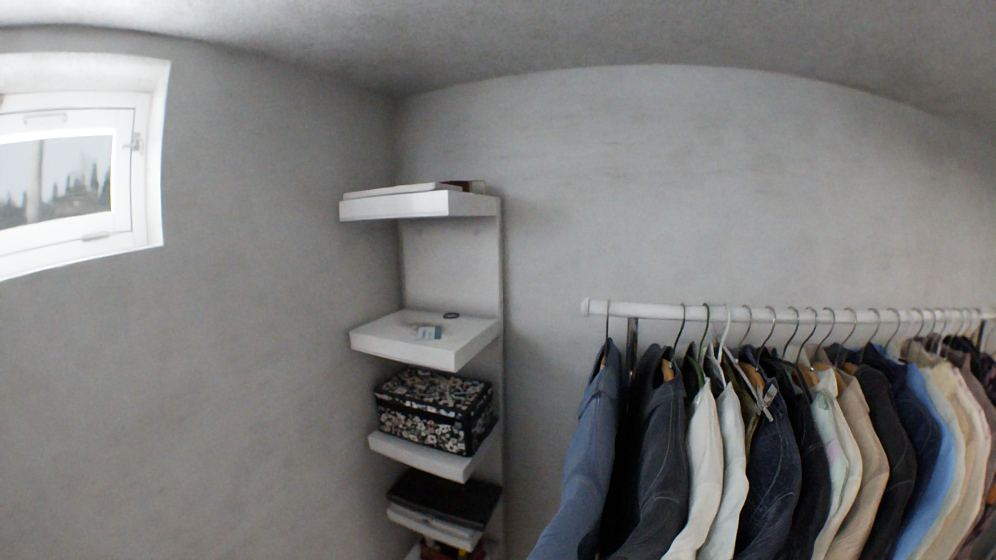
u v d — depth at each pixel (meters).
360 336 0.730
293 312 0.643
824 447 0.251
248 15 0.335
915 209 0.388
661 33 0.495
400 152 0.940
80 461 0.158
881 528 0.131
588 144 0.743
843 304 0.540
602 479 0.351
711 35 0.457
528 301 0.870
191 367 0.408
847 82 0.415
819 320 0.365
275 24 0.389
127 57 0.226
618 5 0.425
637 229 0.736
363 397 0.854
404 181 0.951
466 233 0.860
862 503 0.175
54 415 0.136
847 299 0.533
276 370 0.593
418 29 0.515
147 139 0.382
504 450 0.990
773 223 0.602
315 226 0.695
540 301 0.858
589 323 0.819
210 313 0.454
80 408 0.188
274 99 0.541
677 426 0.370
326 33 0.468
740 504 0.254
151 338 0.338
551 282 0.838
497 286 0.849
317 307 0.710
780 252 0.604
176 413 0.364
